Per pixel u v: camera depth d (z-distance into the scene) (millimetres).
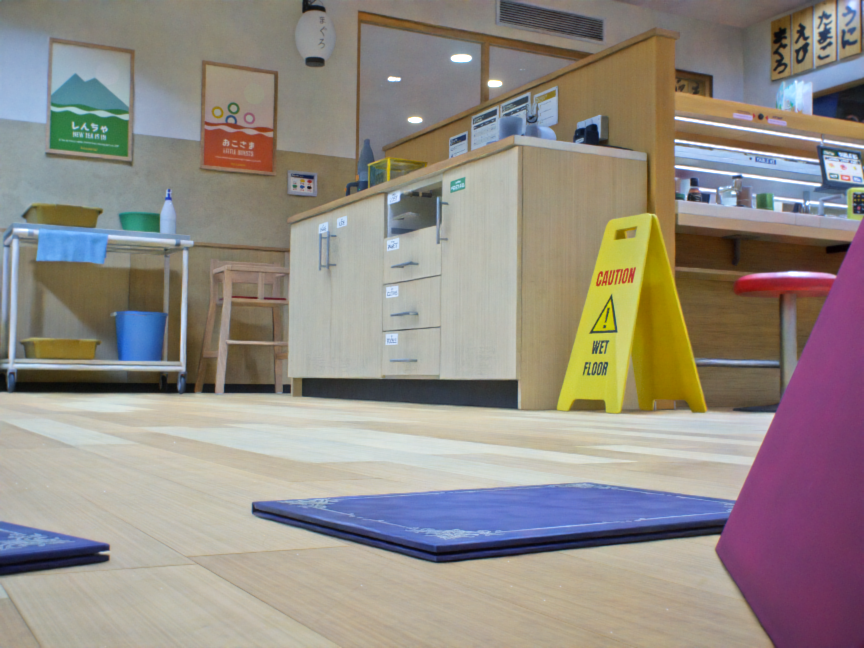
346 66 6765
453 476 1070
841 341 503
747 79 8262
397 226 4396
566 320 3544
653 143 3707
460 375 3769
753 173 4713
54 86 5944
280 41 6568
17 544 545
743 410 3621
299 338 5192
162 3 6243
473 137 4817
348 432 1911
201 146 6299
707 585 511
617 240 3413
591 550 613
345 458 1292
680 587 506
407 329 4181
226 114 6389
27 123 5876
